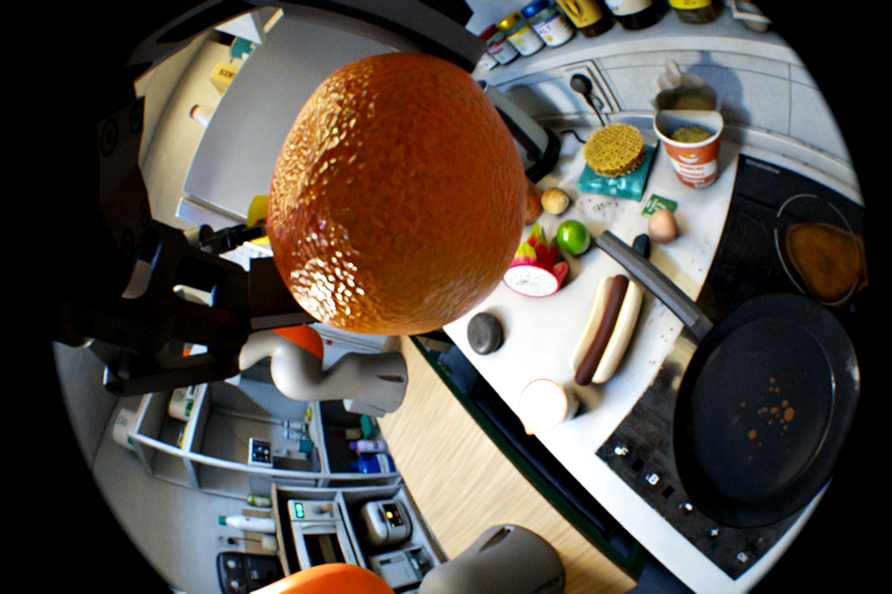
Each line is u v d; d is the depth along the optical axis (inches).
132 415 17.32
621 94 11.83
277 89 13.80
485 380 60.83
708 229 9.03
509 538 13.53
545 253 13.99
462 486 20.55
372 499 43.69
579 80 11.87
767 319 5.69
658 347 9.98
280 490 29.93
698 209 9.59
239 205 16.65
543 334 15.39
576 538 11.56
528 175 19.76
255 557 16.39
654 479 7.50
